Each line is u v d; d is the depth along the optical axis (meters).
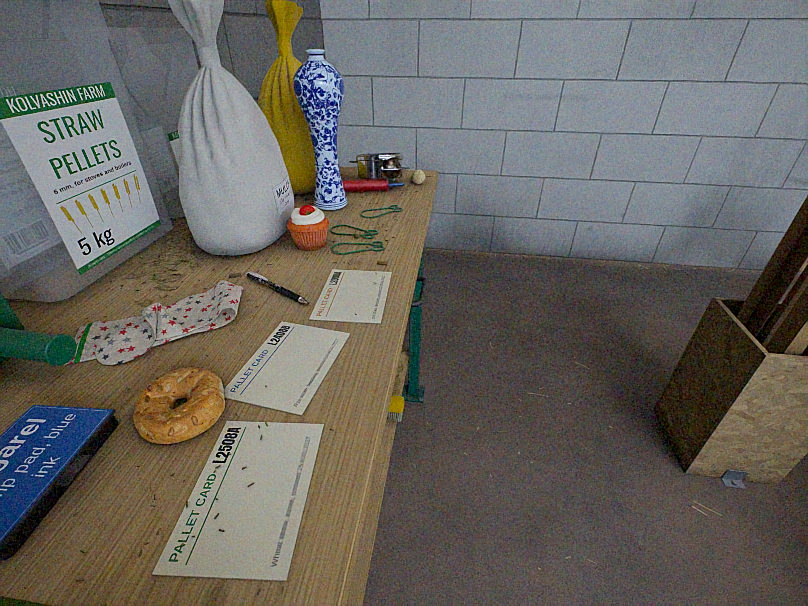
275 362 0.480
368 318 0.554
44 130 0.525
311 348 0.501
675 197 2.276
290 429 0.400
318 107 0.757
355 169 1.144
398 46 2.056
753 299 1.196
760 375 1.065
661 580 1.067
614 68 1.979
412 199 0.944
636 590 1.048
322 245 0.732
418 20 1.982
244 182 0.639
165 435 0.373
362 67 2.132
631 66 1.965
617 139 2.153
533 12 1.901
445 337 1.905
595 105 2.079
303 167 0.912
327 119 0.780
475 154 2.299
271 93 0.859
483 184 2.388
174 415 0.379
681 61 1.926
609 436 1.444
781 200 2.207
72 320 0.551
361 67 2.133
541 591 1.046
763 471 1.266
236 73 1.327
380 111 2.242
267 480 0.355
